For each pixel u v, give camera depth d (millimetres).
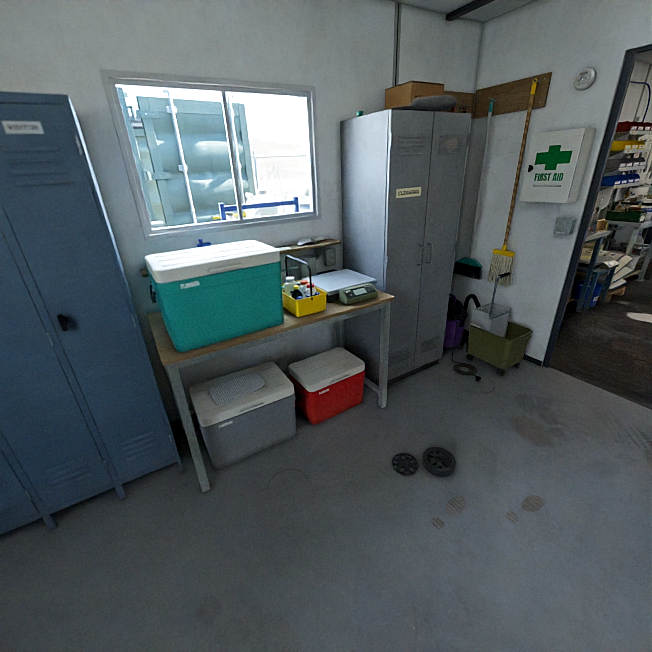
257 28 1726
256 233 2090
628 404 2241
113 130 1570
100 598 1343
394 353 2415
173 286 1347
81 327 1392
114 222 1693
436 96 1960
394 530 1539
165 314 1406
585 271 3536
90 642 1216
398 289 2219
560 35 2067
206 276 1404
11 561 1492
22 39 1332
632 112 3909
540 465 1828
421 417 2219
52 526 1612
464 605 1265
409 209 2034
